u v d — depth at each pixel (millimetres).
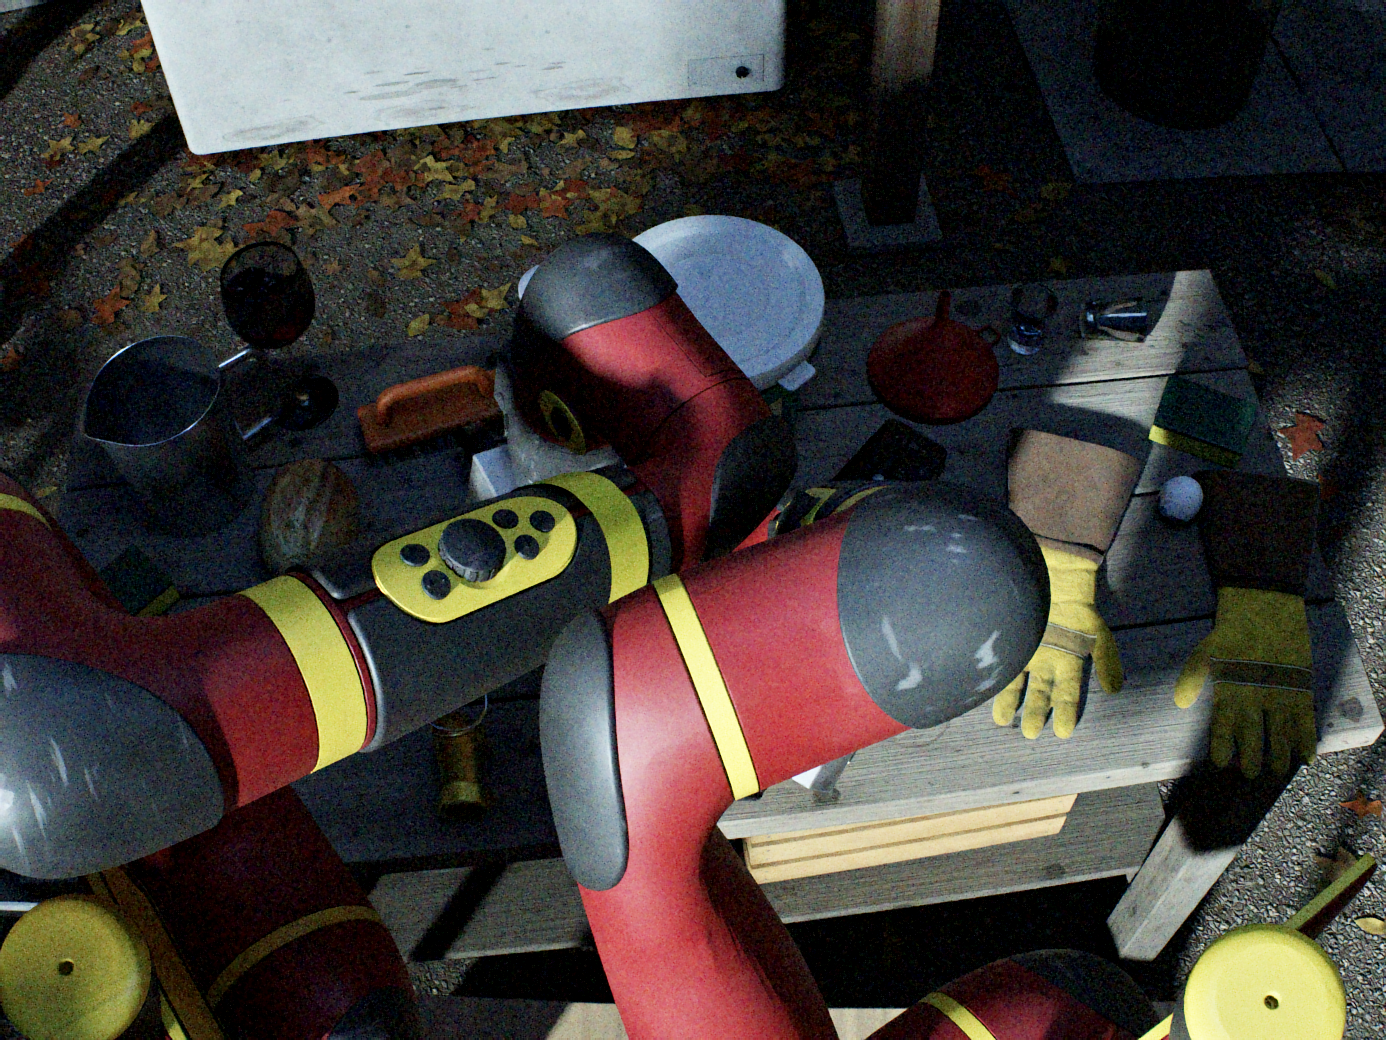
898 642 631
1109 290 1677
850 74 3093
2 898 2037
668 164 2942
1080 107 3016
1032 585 647
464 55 2842
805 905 1867
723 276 1432
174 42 2714
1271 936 672
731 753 636
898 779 1355
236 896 931
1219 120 2964
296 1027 892
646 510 763
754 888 732
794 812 1340
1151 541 1489
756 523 836
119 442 1487
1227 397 1547
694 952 685
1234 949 670
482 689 718
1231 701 1370
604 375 849
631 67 2917
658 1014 711
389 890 1888
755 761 642
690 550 791
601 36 2845
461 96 2925
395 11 2734
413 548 695
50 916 690
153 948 792
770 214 2864
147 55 3209
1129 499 1518
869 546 644
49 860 584
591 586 740
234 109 2871
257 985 902
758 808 1343
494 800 1352
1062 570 1450
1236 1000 655
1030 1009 885
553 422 902
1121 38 2887
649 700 632
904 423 1542
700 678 630
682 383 835
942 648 633
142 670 609
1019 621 642
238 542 1513
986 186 2895
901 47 2457
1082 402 1588
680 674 631
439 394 1558
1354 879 738
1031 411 1583
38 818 572
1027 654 657
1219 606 1429
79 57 3222
